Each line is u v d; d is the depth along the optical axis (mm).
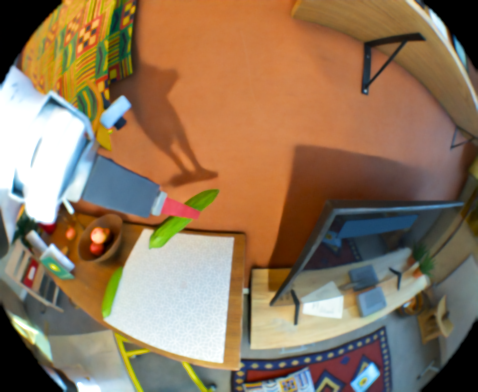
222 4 133
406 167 330
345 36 151
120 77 209
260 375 466
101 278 311
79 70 117
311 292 377
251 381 428
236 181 411
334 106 270
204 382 404
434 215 170
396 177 362
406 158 310
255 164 378
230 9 143
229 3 131
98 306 229
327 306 499
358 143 316
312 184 406
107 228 456
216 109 296
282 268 732
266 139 336
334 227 180
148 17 126
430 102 156
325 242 201
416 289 372
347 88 236
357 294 510
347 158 347
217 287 361
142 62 208
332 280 319
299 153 352
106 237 406
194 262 423
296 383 340
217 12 148
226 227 531
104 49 111
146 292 319
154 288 335
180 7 126
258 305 546
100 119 86
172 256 433
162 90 261
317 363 476
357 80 216
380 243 216
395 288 453
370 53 156
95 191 88
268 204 457
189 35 182
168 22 150
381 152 319
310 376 377
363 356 390
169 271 388
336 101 261
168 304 303
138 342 191
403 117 234
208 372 477
